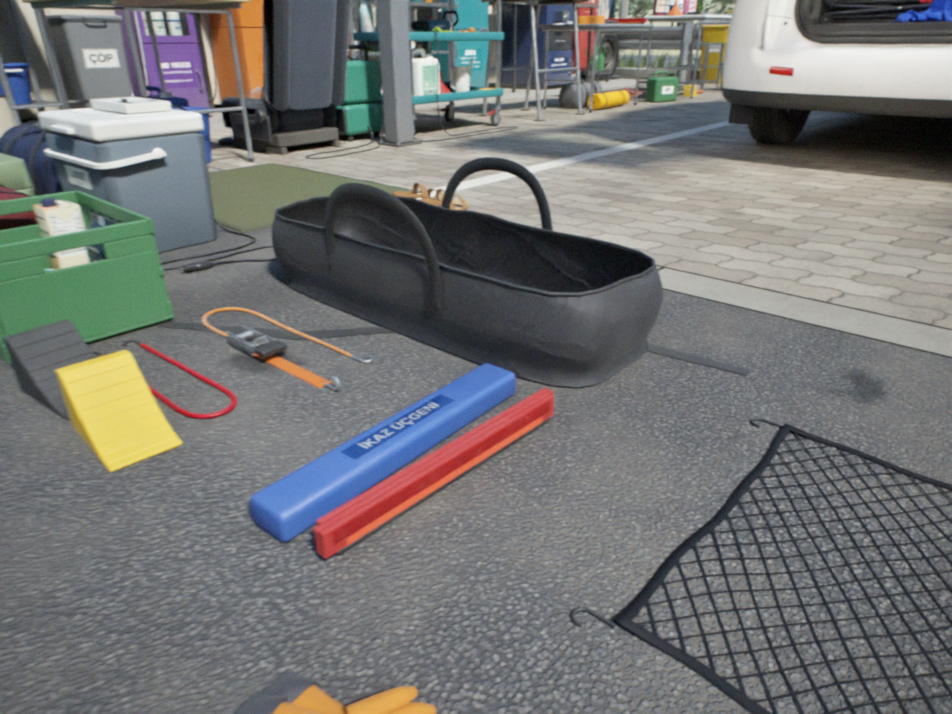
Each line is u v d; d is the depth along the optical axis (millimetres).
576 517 829
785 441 977
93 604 706
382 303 1345
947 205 2319
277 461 941
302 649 653
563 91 5429
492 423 940
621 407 1073
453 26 4222
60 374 973
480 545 784
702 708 594
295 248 1499
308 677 613
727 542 787
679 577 737
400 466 912
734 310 1450
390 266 1291
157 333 1349
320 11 3155
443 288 1204
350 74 3637
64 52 4166
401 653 648
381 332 1346
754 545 783
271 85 3289
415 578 737
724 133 4044
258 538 797
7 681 624
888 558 764
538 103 4647
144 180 1755
